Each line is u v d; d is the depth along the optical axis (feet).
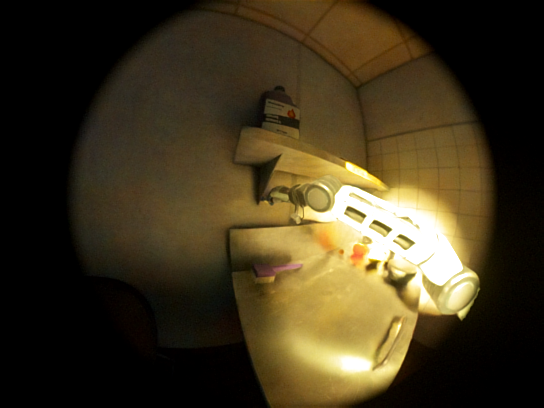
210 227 1.271
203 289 1.223
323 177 0.865
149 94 0.634
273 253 1.595
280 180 1.660
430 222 1.357
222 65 1.012
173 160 0.995
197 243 1.198
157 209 0.943
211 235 1.280
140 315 0.365
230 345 1.376
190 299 1.117
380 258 1.438
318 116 1.924
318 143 1.953
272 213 1.645
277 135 0.751
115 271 0.541
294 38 1.426
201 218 1.214
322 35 1.207
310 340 0.493
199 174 1.165
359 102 2.844
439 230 1.141
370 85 2.274
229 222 1.379
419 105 1.211
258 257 1.492
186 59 0.721
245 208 1.463
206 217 1.243
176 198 1.056
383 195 2.522
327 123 2.050
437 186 1.231
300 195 0.950
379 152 2.559
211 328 1.237
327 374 0.223
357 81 2.449
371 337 0.395
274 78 1.430
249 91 1.291
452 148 0.795
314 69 1.825
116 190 0.624
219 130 1.207
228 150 1.294
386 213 0.580
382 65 1.447
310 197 0.845
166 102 0.799
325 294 0.991
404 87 1.361
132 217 0.766
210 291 1.271
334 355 0.344
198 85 0.946
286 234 1.668
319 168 1.290
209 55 0.864
